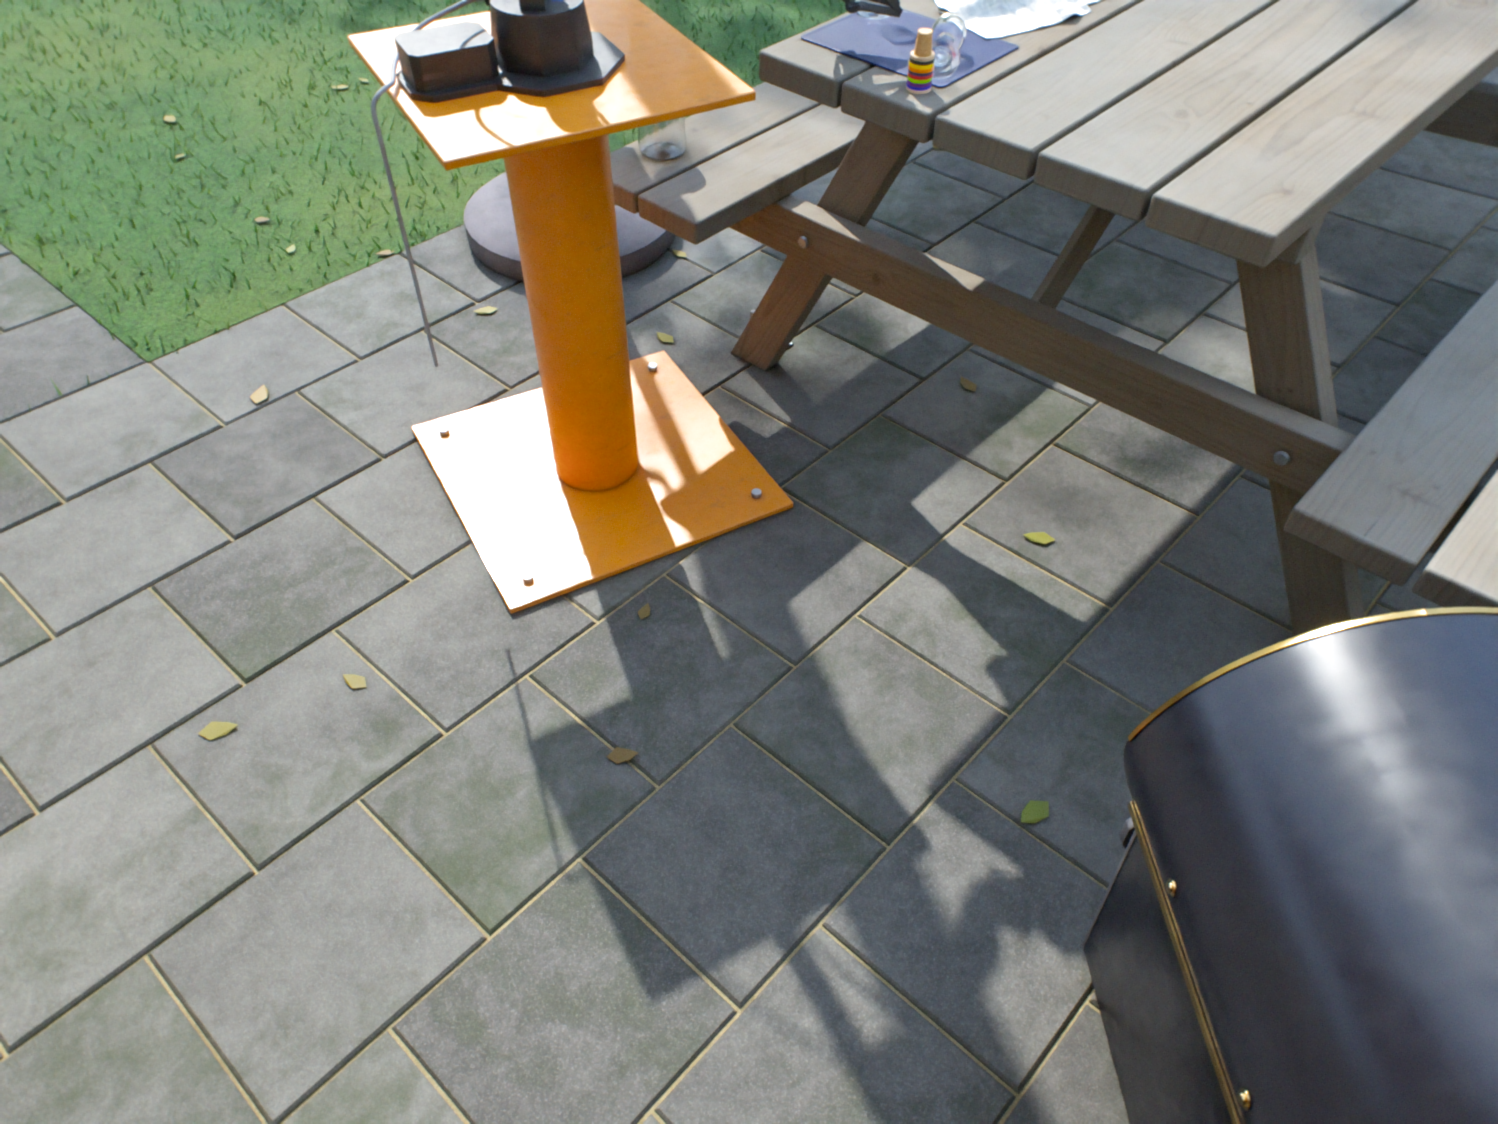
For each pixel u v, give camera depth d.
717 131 2.028
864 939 1.405
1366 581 1.853
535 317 1.760
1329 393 1.507
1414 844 0.869
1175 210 1.227
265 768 1.584
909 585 1.843
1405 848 0.870
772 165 1.936
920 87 1.413
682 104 1.444
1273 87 1.426
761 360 2.254
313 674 1.704
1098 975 1.318
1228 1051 0.922
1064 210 2.735
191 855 1.488
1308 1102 0.840
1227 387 1.553
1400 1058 0.802
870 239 1.841
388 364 2.274
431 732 1.627
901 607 1.808
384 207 2.700
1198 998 0.984
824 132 2.026
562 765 1.588
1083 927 1.420
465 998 1.354
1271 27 1.562
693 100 1.453
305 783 1.566
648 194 1.861
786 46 1.528
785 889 1.453
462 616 1.790
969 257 2.582
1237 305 2.435
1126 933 1.222
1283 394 1.519
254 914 1.429
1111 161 1.289
